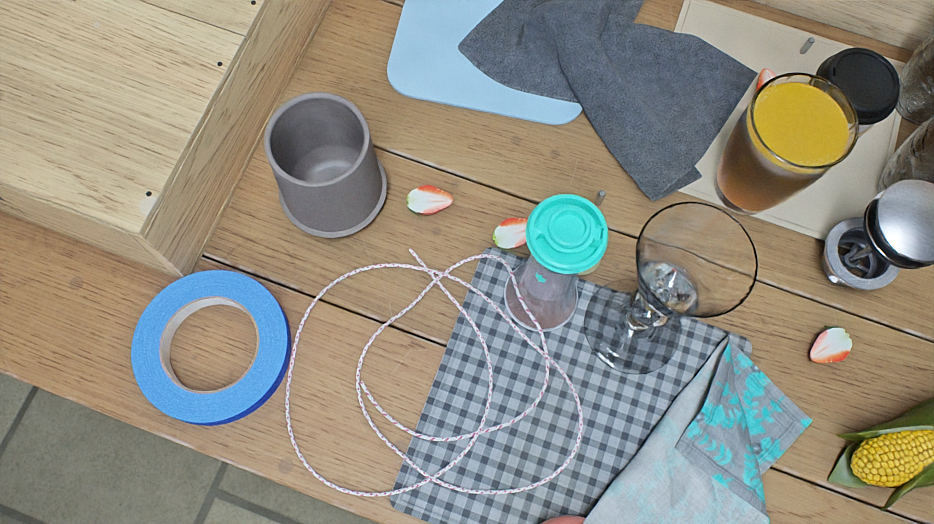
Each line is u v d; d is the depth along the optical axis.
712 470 0.585
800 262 0.655
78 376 0.611
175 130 0.557
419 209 0.650
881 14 0.699
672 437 0.585
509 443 0.599
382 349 0.623
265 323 0.610
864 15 0.707
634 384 0.616
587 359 0.622
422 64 0.706
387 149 0.683
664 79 0.704
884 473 0.556
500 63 0.701
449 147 0.683
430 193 0.655
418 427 0.601
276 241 0.651
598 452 0.598
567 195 0.503
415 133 0.687
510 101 0.696
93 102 0.563
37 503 1.396
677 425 0.589
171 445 1.433
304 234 0.654
